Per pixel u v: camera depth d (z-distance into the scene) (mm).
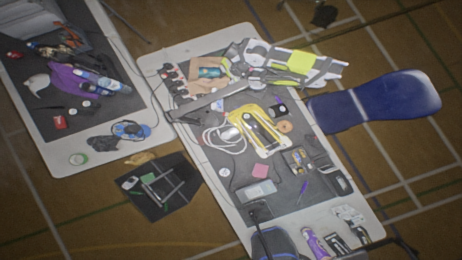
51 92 706
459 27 1485
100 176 1416
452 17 1492
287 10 1503
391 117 834
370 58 1471
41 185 1414
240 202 674
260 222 655
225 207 677
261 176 659
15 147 1435
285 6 1504
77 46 687
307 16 1498
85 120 698
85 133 699
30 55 717
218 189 682
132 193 900
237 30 724
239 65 467
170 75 651
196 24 1498
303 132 691
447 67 1463
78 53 709
